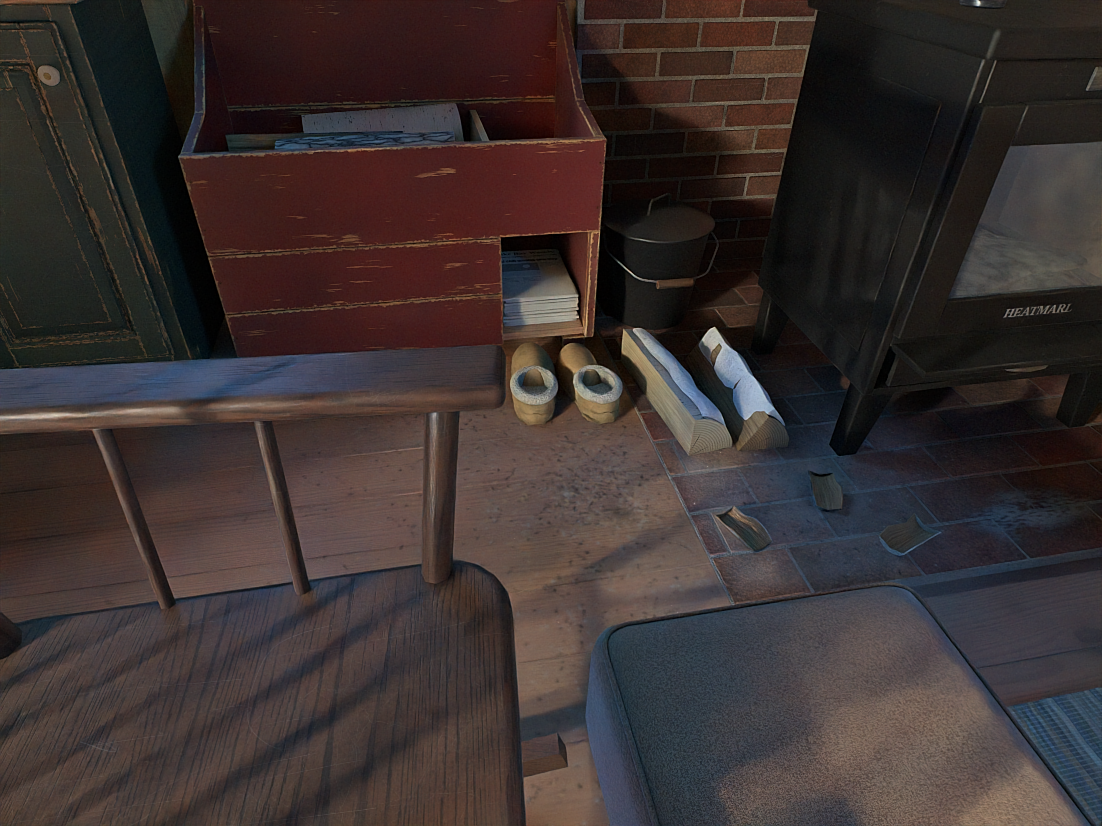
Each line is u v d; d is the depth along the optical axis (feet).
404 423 5.058
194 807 1.601
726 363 5.244
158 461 4.692
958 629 3.719
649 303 5.950
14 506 4.340
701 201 6.868
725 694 2.137
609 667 2.255
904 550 4.088
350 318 5.345
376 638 1.934
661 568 4.020
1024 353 4.116
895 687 2.155
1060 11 3.545
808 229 4.798
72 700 1.834
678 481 4.587
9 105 3.988
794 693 2.142
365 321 5.384
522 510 4.377
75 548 4.078
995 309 4.081
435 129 5.713
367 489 4.506
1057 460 4.811
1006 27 3.105
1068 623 3.759
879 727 2.059
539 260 6.236
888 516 4.358
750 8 5.879
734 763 1.962
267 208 4.741
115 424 1.632
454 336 5.612
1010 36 3.102
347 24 5.420
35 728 1.777
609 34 5.793
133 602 3.780
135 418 1.622
